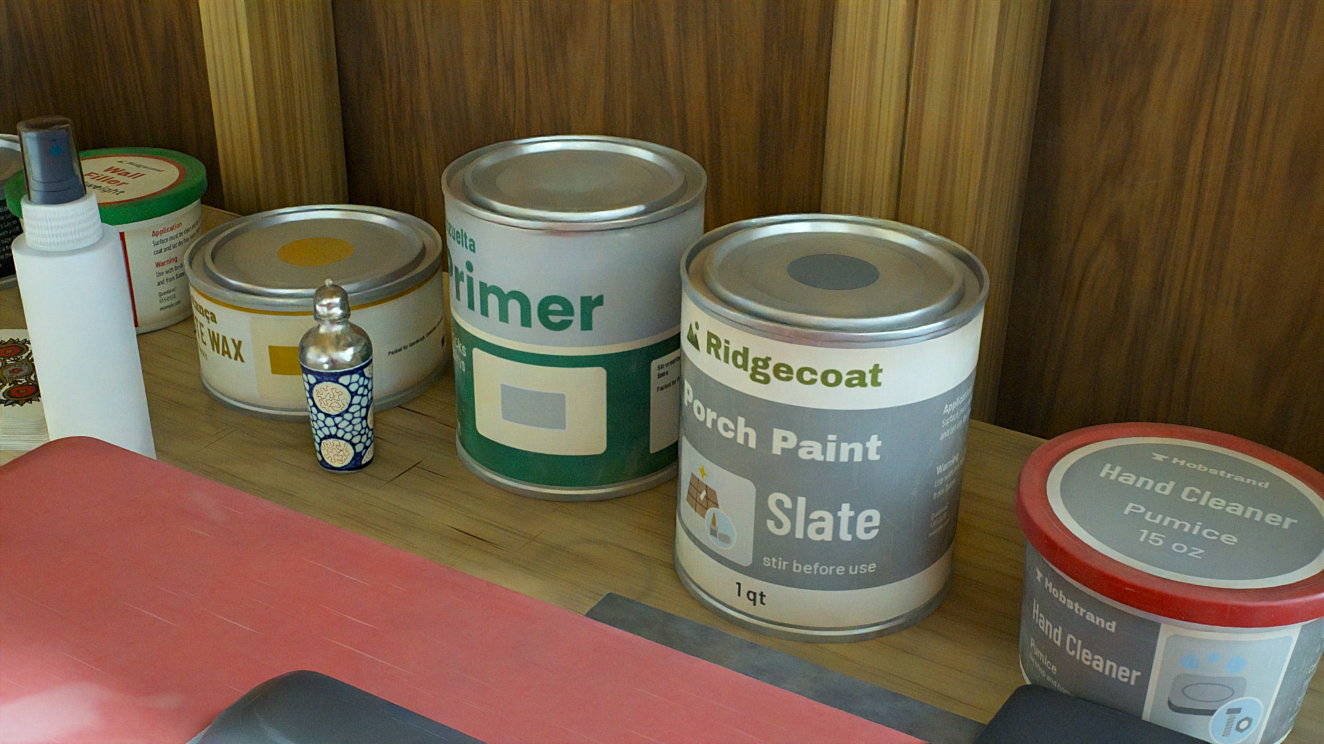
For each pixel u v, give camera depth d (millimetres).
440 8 871
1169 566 444
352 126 947
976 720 486
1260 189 660
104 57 1051
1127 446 509
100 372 582
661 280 574
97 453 318
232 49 865
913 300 496
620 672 254
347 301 595
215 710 244
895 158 665
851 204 685
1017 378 761
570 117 850
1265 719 459
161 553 284
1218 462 501
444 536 580
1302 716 491
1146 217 693
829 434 484
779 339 474
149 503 300
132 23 1021
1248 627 429
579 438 591
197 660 255
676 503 604
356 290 648
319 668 254
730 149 801
